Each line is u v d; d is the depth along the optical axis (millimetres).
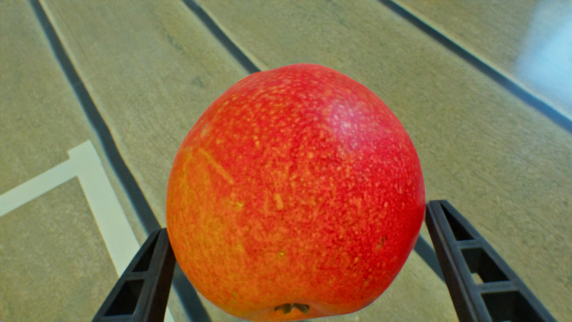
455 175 317
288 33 429
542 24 392
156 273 122
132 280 121
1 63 459
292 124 108
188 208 112
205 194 108
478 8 415
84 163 367
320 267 104
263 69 405
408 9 427
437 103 357
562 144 321
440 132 340
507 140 328
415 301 271
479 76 367
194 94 397
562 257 275
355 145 108
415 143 337
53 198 351
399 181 112
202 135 118
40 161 375
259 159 106
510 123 337
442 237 118
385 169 110
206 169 110
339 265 105
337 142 106
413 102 360
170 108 391
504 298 104
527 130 331
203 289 116
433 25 409
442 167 322
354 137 109
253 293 109
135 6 487
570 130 327
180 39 444
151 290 117
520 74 363
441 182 315
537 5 407
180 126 377
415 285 277
